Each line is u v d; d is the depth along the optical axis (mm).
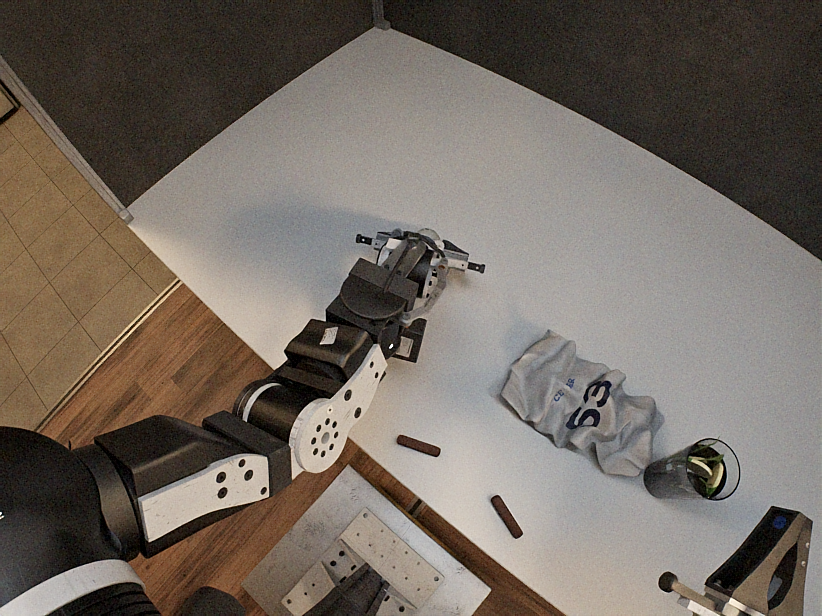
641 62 659
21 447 185
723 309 629
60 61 512
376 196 739
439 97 849
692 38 573
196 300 1567
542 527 509
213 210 739
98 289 1604
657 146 756
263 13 734
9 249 1722
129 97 634
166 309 1555
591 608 464
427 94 855
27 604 132
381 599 603
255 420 342
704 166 716
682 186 738
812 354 589
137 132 684
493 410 575
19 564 145
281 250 696
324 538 794
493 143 788
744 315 623
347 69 901
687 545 487
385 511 815
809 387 567
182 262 693
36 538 157
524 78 845
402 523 804
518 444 555
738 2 490
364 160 777
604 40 674
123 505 207
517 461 545
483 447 554
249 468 282
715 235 690
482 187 742
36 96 512
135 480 217
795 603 242
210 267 687
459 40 876
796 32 465
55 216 1791
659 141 746
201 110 763
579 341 614
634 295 644
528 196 731
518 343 616
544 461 544
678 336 612
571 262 672
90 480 199
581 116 819
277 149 798
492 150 780
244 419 349
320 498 828
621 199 725
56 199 1839
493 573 1156
